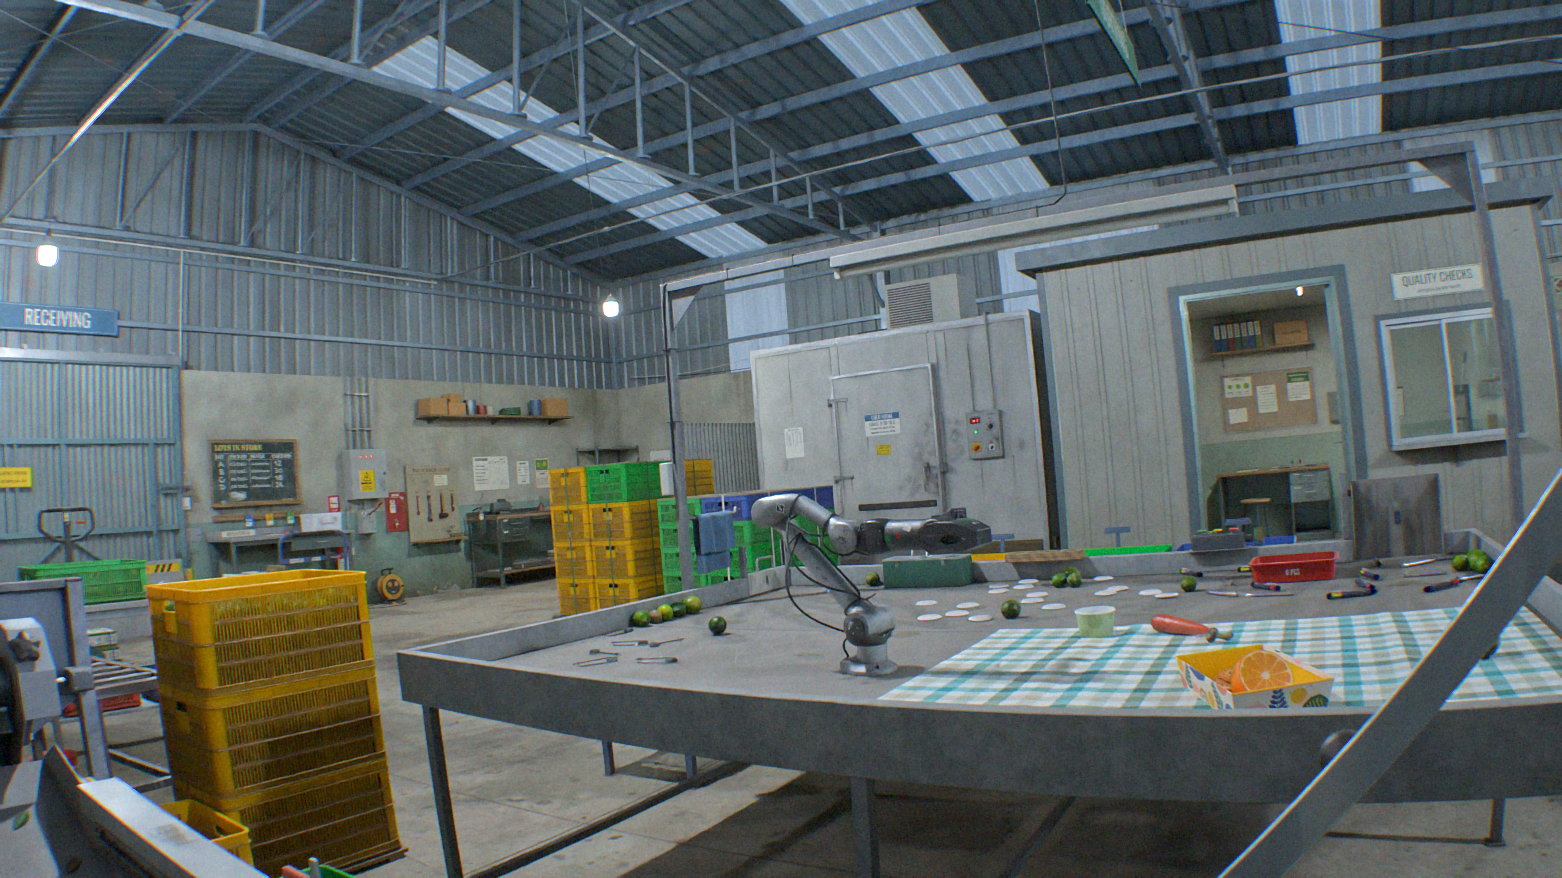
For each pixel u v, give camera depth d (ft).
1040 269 21.465
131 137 26.542
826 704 4.859
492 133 33.096
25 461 22.568
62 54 19.945
